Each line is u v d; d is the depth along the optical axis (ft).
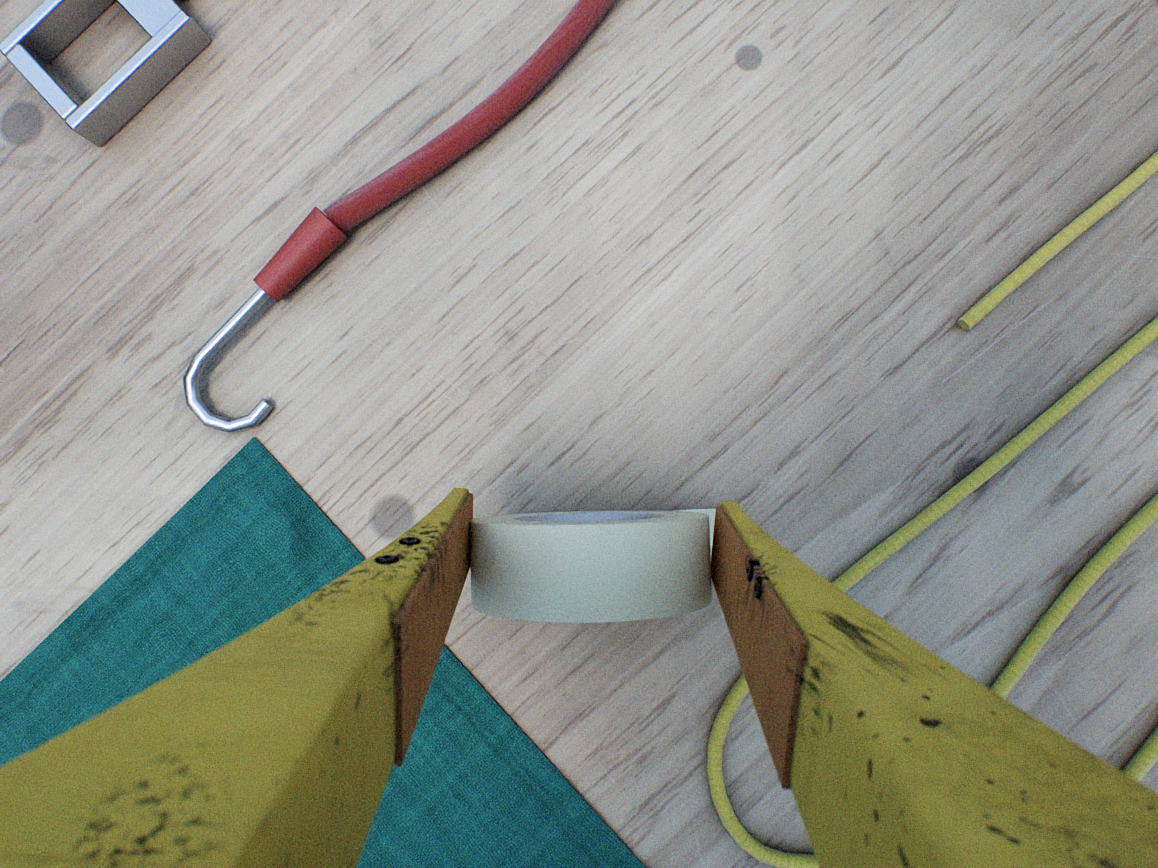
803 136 0.669
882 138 0.664
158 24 0.685
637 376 0.666
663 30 0.682
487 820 0.648
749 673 0.429
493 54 0.691
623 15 0.685
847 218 0.662
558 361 0.671
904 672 0.307
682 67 0.679
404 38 0.697
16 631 0.687
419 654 0.388
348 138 0.695
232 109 0.703
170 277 0.698
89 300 0.701
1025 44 0.662
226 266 0.695
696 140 0.675
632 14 0.685
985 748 0.256
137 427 0.691
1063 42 0.660
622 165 0.677
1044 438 0.641
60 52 0.715
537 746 0.652
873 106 0.667
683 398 0.662
